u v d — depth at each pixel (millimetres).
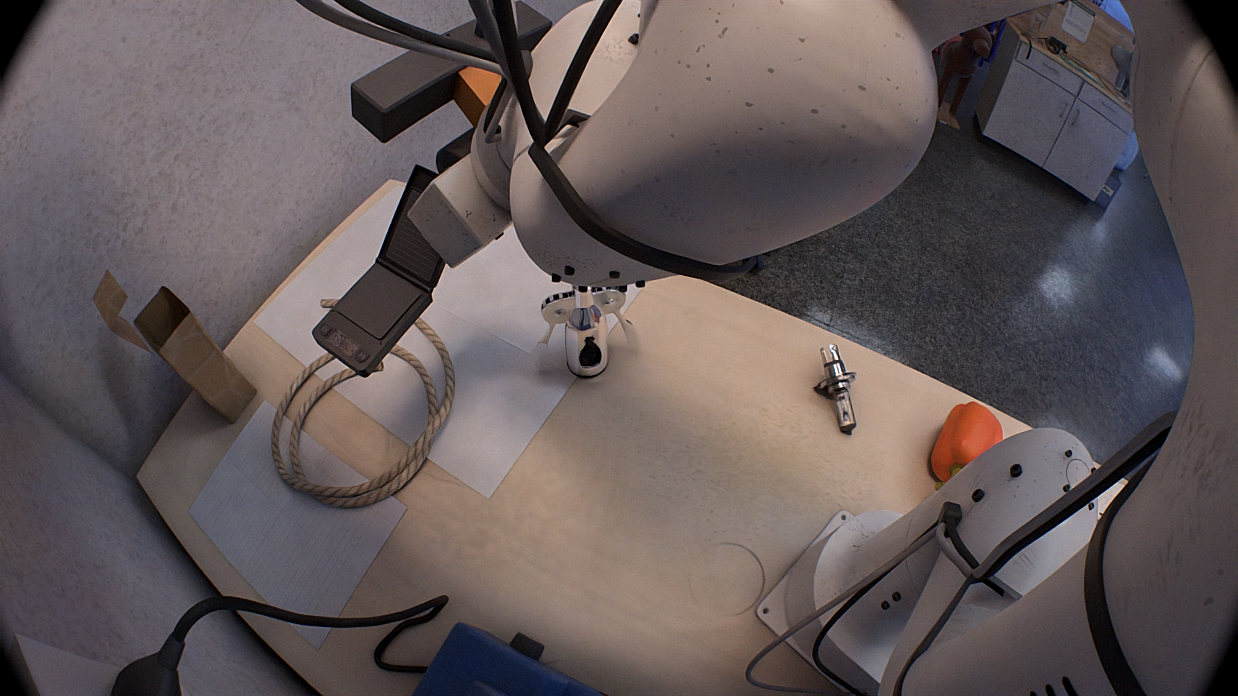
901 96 85
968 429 402
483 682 280
